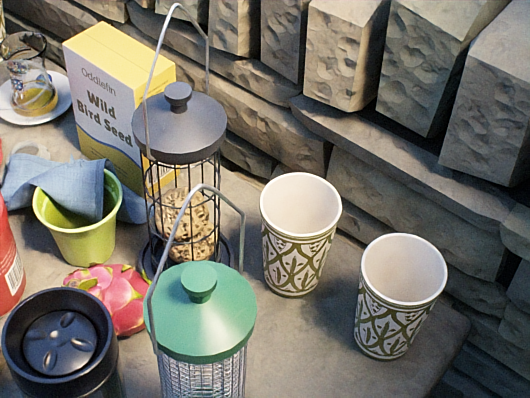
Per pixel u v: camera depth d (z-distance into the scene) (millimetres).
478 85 631
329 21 699
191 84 913
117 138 819
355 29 691
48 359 497
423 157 751
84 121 852
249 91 865
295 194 748
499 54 608
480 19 637
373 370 722
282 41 773
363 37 695
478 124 655
